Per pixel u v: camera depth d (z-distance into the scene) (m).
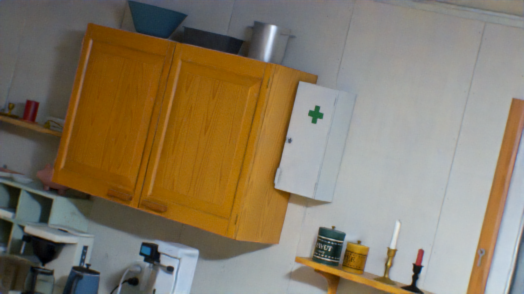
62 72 6.638
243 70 5.658
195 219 5.707
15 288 6.647
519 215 5.252
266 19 6.021
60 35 6.671
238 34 6.094
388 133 5.627
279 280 5.836
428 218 5.486
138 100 5.944
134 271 6.166
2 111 6.825
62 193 6.379
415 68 5.592
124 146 5.958
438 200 5.471
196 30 5.975
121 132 5.976
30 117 6.579
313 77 5.816
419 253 5.320
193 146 5.756
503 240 5.276
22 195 6.364
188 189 5.745
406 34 5.632
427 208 5.493
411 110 5.581
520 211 5.252
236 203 5.605
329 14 5.846
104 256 6.370
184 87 5.816
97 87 6.079
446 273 5.417
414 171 5.543
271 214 5.772
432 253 5.460
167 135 5.844
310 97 5.678
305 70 5.881
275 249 5.864
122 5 6.479
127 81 5.989
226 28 6.134
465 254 5.382
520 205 5.254
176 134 5.811
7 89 6.823
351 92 5.745
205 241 6.068
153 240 6.226
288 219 5.845
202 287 6.049
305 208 5.805
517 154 5.287
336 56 5.804
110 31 6.072
